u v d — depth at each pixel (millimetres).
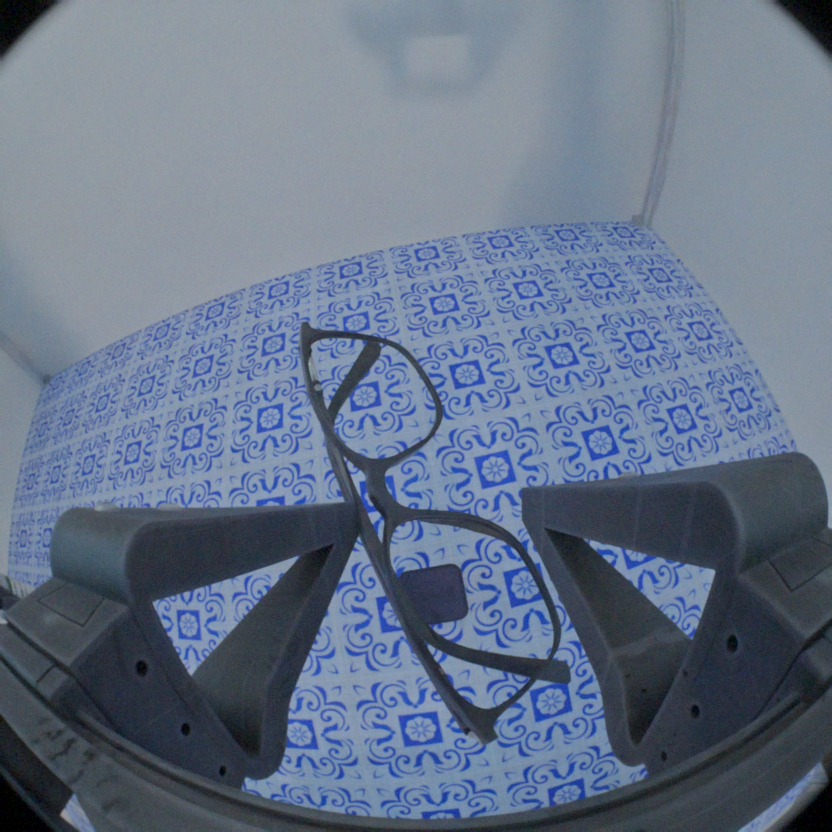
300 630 66
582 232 571
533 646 297
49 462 475
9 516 418
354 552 363
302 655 64
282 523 65
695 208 432
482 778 233
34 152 210
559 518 74
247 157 398
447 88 364
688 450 366
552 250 550
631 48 277
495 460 394
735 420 372
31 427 534
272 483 409
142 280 510
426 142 436
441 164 471
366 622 327
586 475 372
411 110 389
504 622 313
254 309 560
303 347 116
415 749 257
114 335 584
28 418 534
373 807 222
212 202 441
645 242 551
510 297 505
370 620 328
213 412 470
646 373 422
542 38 290
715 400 390
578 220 582
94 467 453
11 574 361
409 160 458
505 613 317
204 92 290
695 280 497
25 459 492
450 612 279
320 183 465
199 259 517
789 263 280
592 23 252
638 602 58
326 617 332
